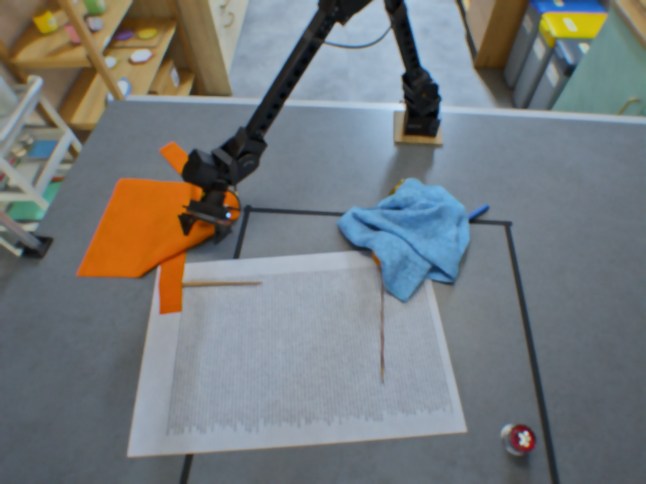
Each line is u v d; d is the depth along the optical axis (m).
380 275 0.903
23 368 0.811
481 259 0.918
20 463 0.714
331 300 0.874
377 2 3.236
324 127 1.176
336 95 2.595
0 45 1.385
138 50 1.957
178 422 0.747
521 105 2.400
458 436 0.719
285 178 1.071
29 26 1.548
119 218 1.013
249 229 0.984
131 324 0.858
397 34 0.808
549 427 0.721
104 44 1.466
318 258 0.932
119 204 1.038
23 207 1.708
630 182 1.029
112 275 0.923
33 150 1.578
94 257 0.951
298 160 1.106
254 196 1.041
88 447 0.727
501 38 2.519
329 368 0.794
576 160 1.077
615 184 1.027
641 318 0.828
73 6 1.266
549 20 2.054
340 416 0.744
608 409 0.734
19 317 0.874
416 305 0.861
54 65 1.450
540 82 2.153
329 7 0.683
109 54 1.972
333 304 0.868
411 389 0.767
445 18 3.075
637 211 0.978
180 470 0.703
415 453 0.707
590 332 0.816
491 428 0.725
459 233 0.937
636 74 1.398
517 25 2.439
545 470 0.684
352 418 0.742
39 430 0.744
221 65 2.439
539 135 1.133
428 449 0.710
